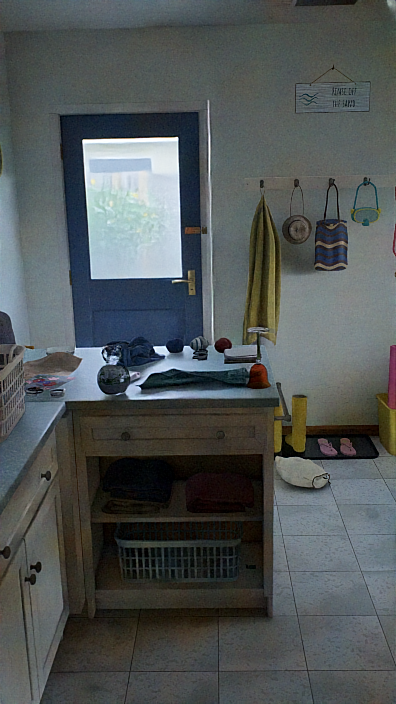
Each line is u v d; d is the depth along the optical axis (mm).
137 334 4361
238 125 4020
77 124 4050
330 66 3931
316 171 4076
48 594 2246
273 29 3889
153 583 2692
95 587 2668
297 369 4378
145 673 2406
